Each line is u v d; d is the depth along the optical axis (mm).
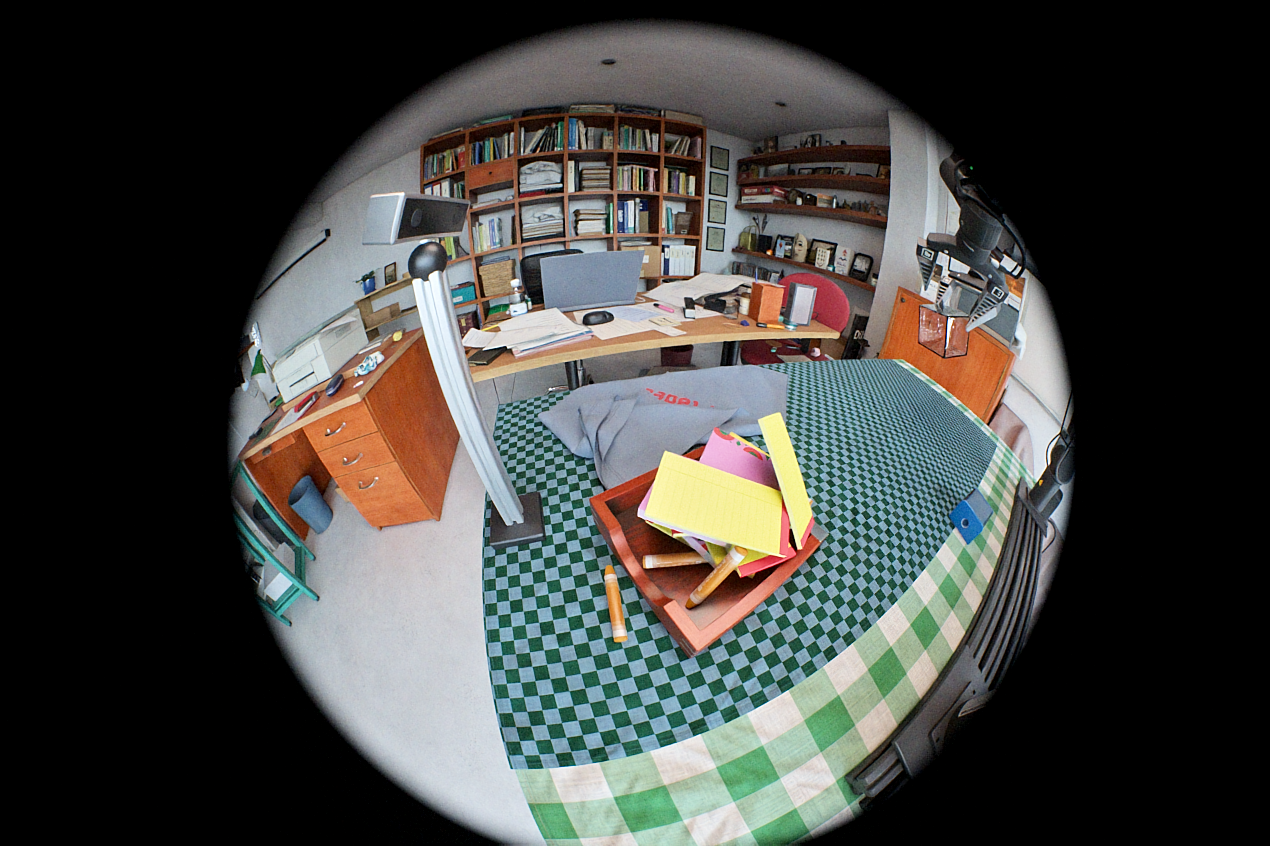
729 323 913
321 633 476
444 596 841
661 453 362
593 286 951
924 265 231
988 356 594
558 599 225
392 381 849
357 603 684
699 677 176
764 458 266
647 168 1687
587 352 714
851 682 150
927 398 566
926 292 840
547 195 1611
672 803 90
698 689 168
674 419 408
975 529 215
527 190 1527
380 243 73
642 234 2071
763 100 913
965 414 529
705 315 983
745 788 95
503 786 337
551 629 203
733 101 1029
